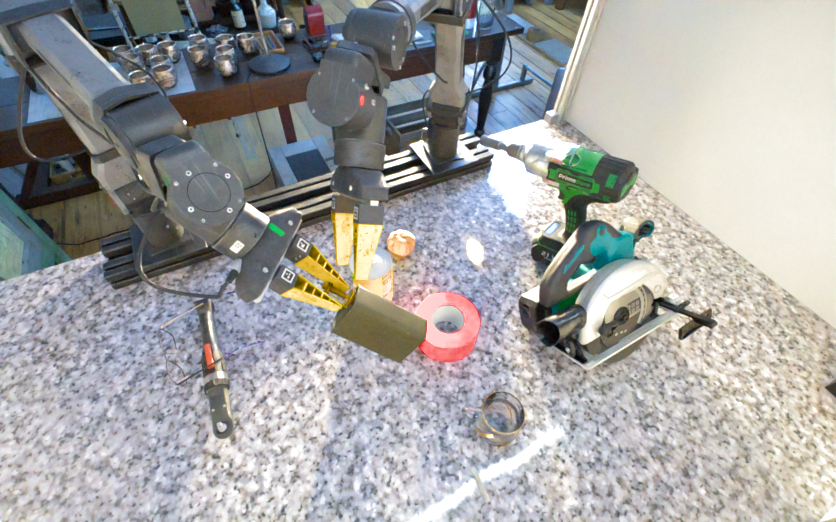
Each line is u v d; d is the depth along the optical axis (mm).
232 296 783
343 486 589
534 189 1012
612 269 648
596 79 1068
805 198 759
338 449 620
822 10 652
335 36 1869
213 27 2737
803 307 819
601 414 669
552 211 965
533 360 724
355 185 450
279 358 708
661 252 897
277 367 697
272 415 647
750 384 712
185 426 632
